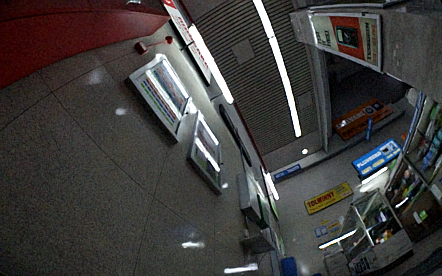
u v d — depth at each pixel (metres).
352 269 1.750
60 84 0.385
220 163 1.587
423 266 0.270
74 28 0.317
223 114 2.677
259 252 1.655
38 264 0.172
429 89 0.715
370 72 6.965
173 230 0.692
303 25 2.954
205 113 1.907
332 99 7.618
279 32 3.683
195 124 1.400
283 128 5.608
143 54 1.017
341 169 5.000
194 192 1.014
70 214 0.311
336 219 4.025
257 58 4.152
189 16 3.231
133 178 0.603
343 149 5.314
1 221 0.129
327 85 4.799
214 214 1.141
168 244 0.621
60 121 0.365
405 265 0.580
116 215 0.460
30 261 0.157
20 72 0.216
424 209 1.097
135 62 0.893
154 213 0.632
